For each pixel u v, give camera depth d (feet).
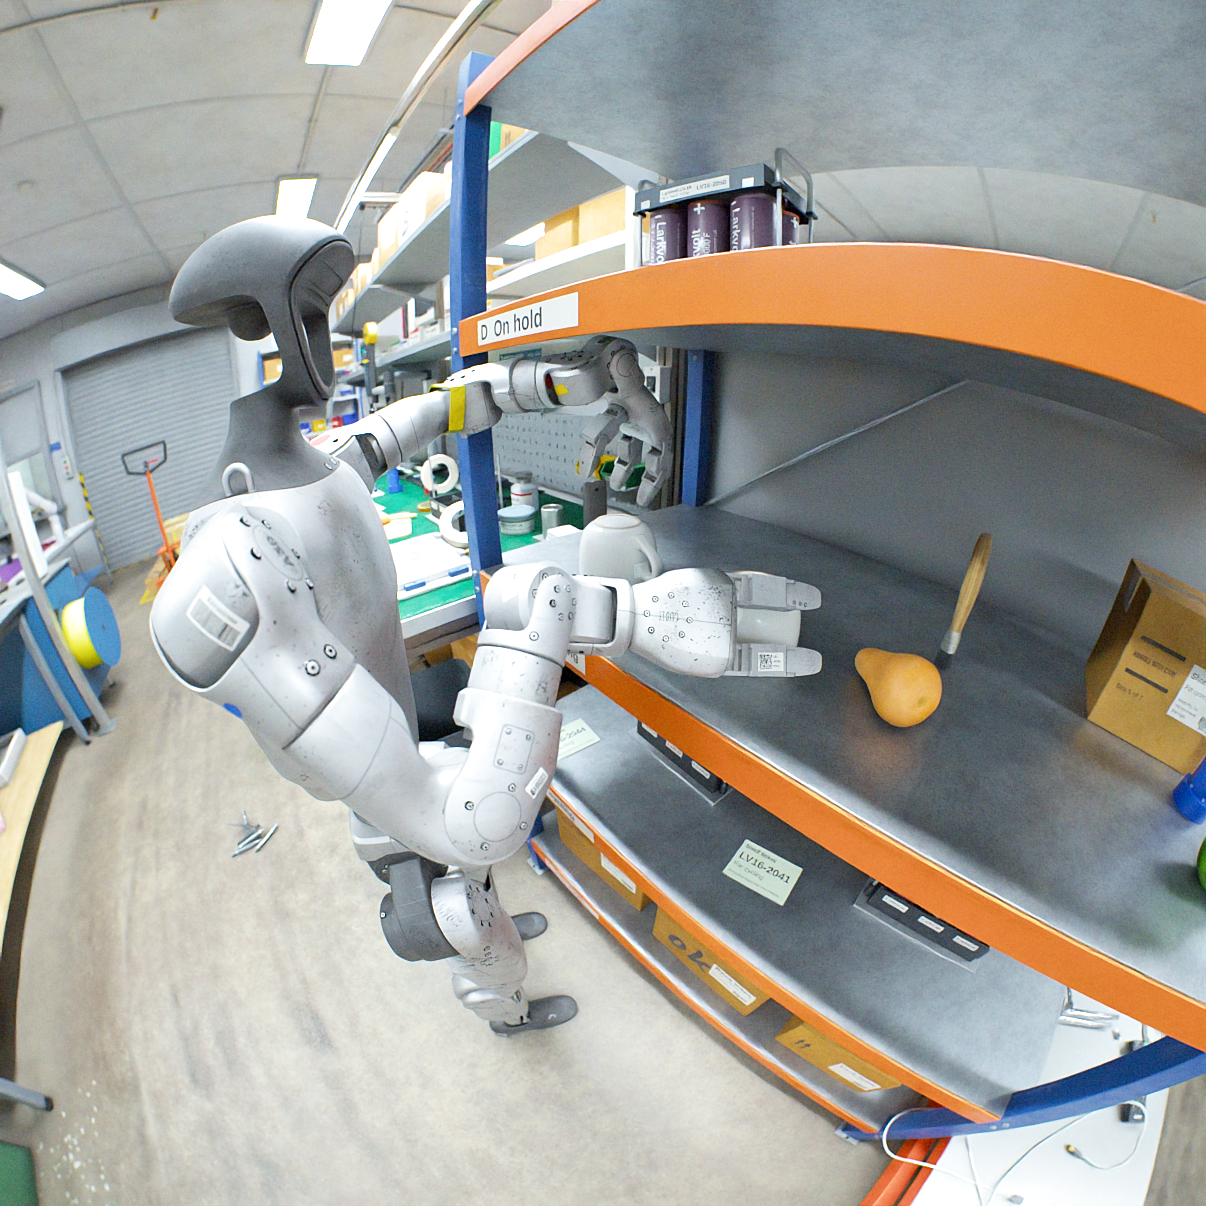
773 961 1.445
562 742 2.692
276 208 6.502
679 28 0.693
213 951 2.079
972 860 0.726
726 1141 1.416
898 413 1.954
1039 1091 0.460
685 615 1.085
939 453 1.899
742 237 1.319
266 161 4.523
